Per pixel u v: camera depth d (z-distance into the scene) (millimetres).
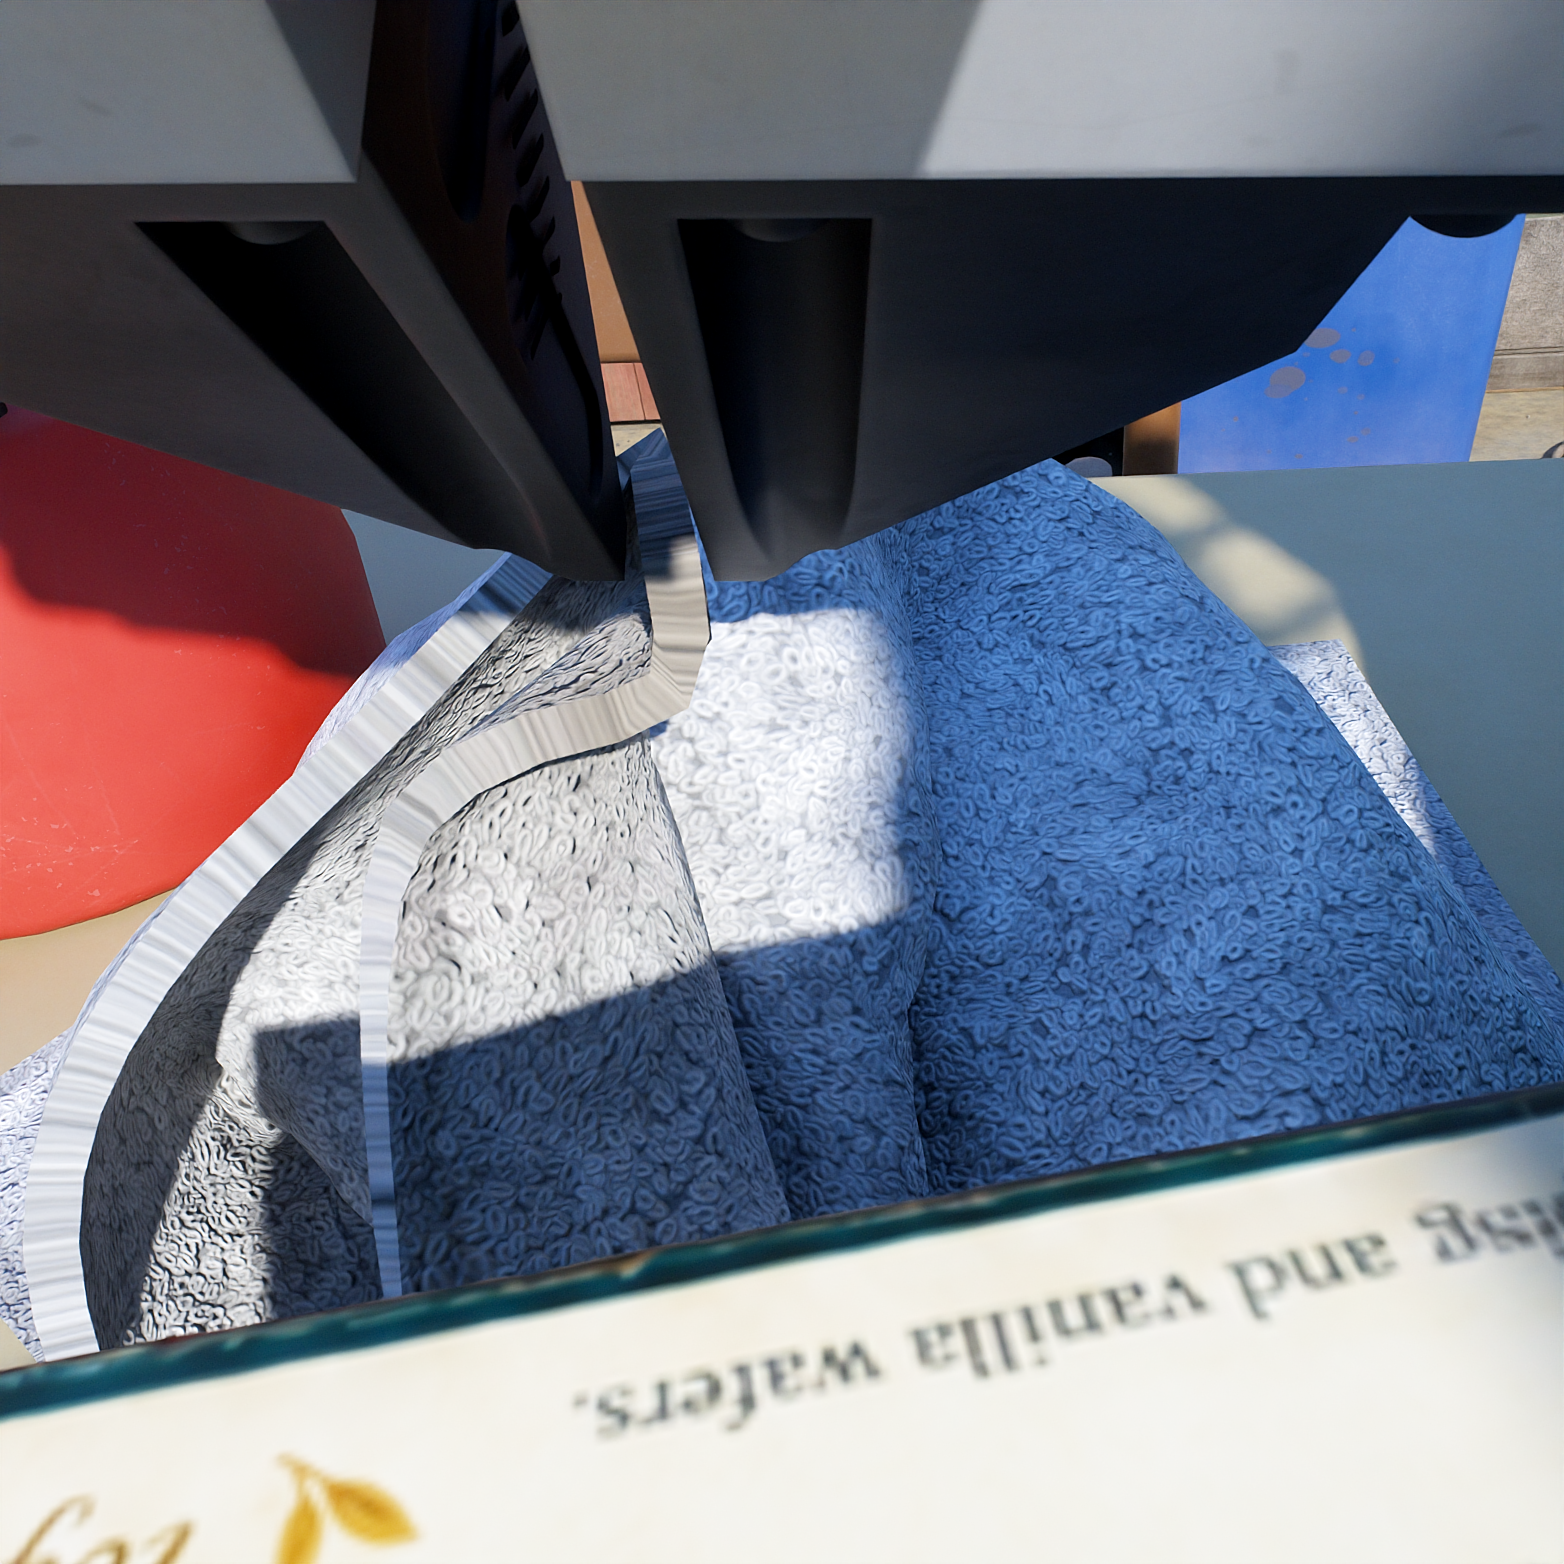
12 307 60
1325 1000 123
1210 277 56
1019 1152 129
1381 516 261
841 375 75
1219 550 259
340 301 70
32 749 192
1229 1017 124
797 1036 122
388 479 83
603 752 112
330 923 129
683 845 125
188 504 199
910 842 130
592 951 109
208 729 206
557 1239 99
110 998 103
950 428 73
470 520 95
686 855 128
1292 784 135
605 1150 104
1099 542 154
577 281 87
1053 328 61
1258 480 281
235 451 78
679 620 94
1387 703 211
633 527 114
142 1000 104
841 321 70
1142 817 136
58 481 183
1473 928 134
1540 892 174
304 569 220
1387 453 1580
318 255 66
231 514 205
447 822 98
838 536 96
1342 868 130
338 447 77
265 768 217
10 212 51
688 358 64
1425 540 251
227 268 60
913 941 128
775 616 133
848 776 130
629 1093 108
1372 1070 120
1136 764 139
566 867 108
